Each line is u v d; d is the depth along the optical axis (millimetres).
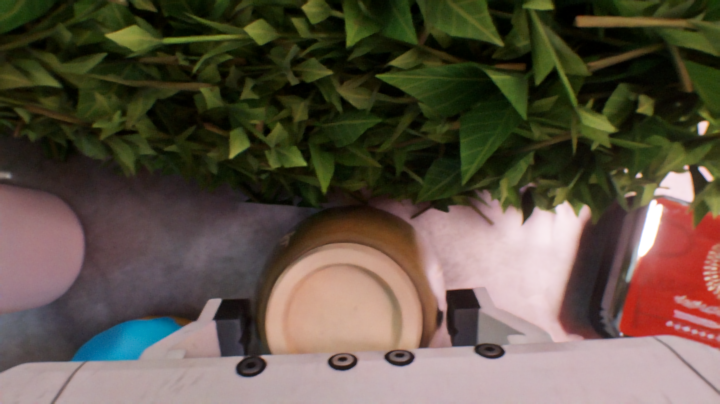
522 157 123
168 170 193
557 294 238
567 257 239
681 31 87
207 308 168
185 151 144
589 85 125
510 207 243
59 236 233
